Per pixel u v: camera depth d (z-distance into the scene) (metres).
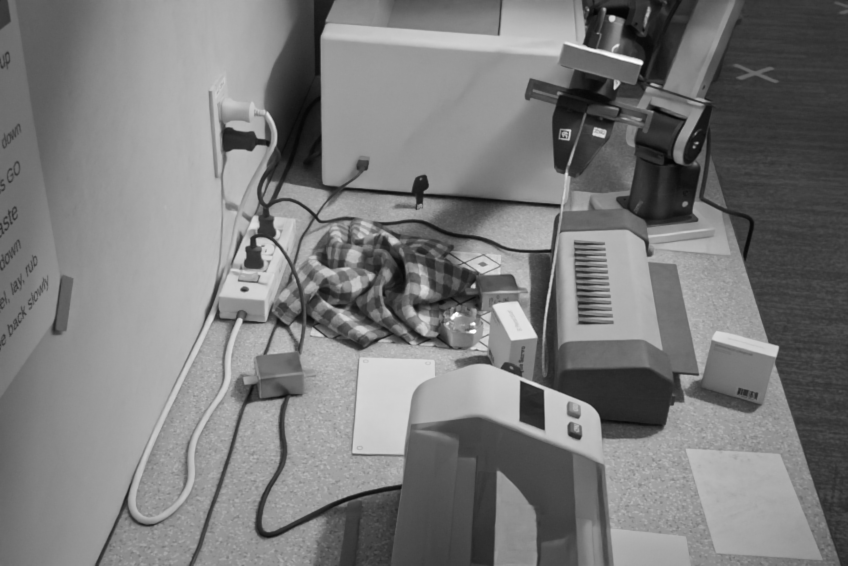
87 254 0.946
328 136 1.617
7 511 0.835
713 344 1.266
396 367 1.302
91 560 1.034
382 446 1.184
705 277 1.510
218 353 1.314
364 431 1.203
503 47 1.527
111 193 0.993
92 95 0.929
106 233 0.989
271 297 1.391
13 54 0.772
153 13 1.075
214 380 1.271
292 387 1.244
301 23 1.881
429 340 1.353
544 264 1.519
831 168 3.483
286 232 1.487
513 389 1.036
